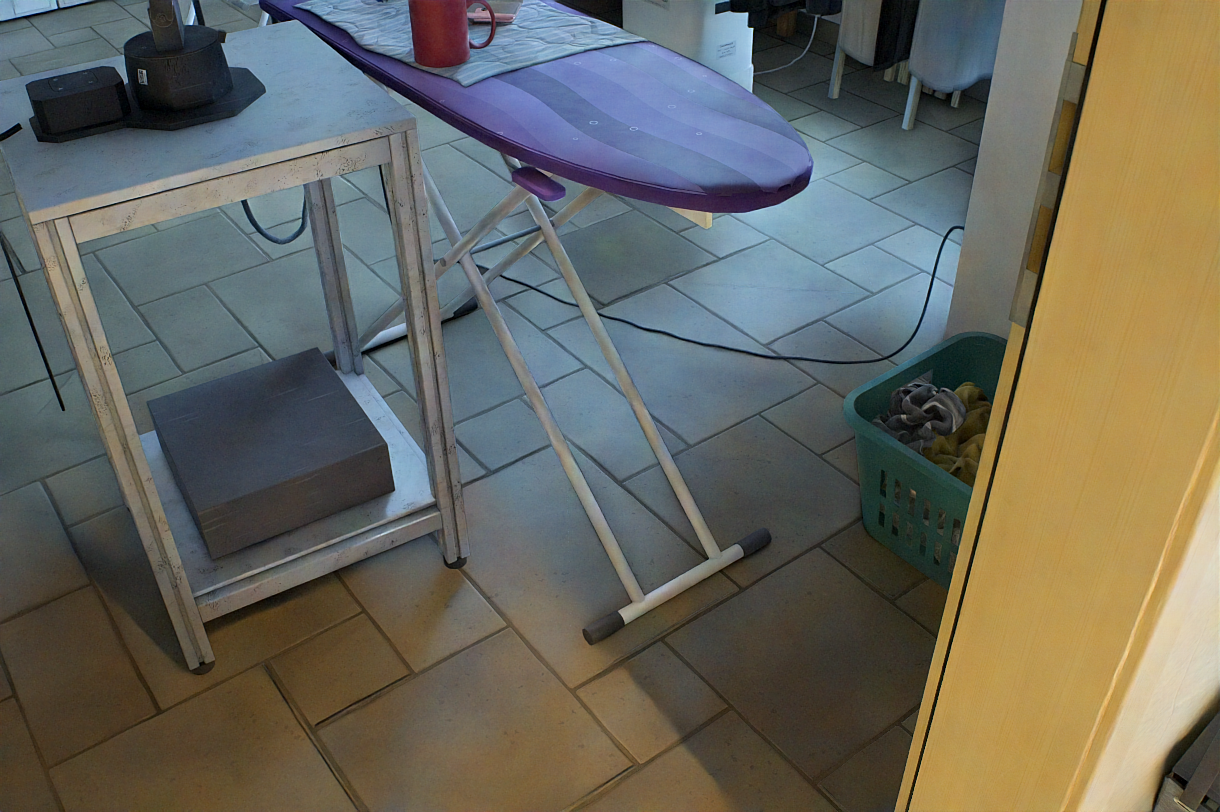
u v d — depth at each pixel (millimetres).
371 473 1812
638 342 2473
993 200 1938
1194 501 737
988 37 2460
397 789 1577
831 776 1585
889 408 1925
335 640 1800
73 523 2027
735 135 1403
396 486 1870
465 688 1720
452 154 3271
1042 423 813
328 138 1402
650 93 1517
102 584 1903
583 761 1612
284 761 1615
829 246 2805
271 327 2542
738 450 2171
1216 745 1044
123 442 1473
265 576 1721
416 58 1611
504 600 1866
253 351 2466
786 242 2824
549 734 1650
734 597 1865
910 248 2793
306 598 1874
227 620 1836
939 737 1053
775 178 1308
